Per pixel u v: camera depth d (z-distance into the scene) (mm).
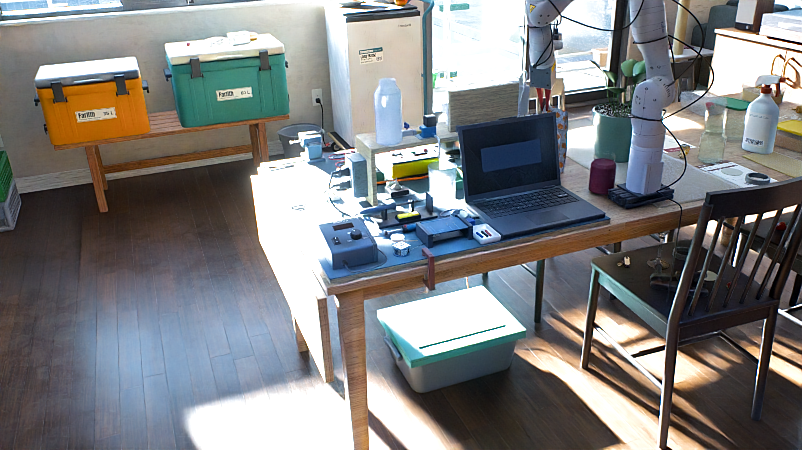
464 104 2073
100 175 4232
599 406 2365
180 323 2902
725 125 2713
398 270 1740
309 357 2663
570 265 3256
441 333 2461
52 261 3439
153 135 3890
